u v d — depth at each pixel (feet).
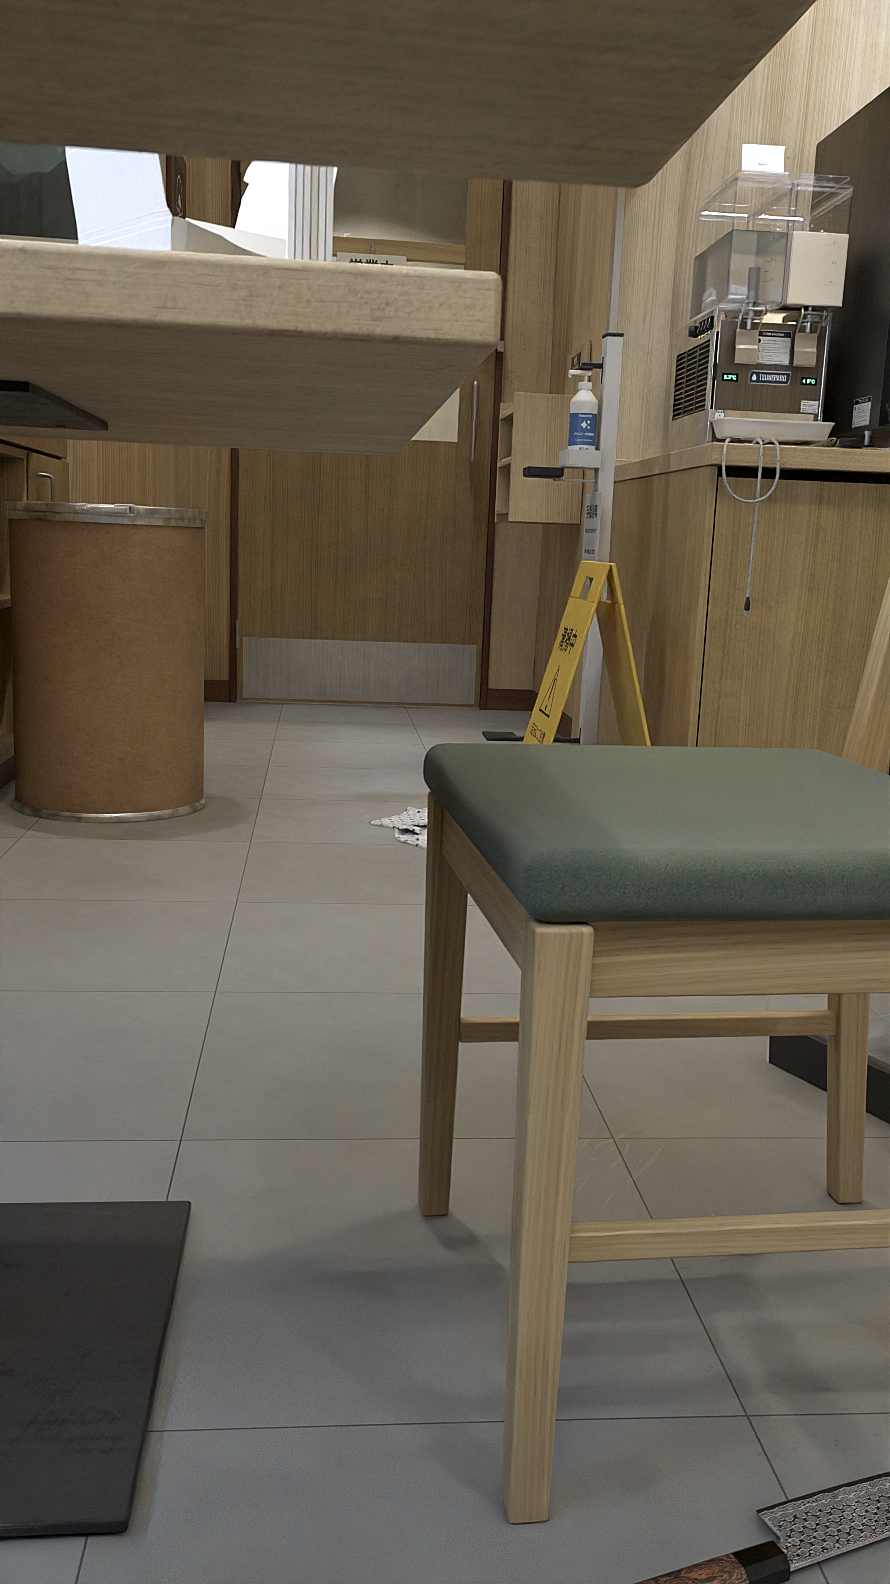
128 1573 2.617
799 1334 3.502
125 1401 3.051
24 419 3.090
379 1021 5.621
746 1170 4.412
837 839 2.718
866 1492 2.887
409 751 12.799
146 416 3.091
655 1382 3.275
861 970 2.715
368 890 7.697
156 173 2.844
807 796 3.189
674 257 12.273
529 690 16.232
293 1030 5.479
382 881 7.912
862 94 12.159
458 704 16.164
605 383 10.239
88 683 8.981
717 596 9.563
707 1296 3.659
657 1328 3.500
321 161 0.921
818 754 3.871
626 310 12.322
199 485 15.411
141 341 1.849
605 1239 2.741
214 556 15.581
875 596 9.675
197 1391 3.168
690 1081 5.128
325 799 10.298
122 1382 3.118
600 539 10.466
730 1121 4.784
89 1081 4.897
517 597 16.015
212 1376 3.226
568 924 2.553
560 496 13.402
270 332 1.743
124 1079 4.926
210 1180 4.190
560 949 2.531
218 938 6.673
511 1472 2.759
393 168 0.931
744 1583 2.591
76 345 1.922
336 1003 5.815
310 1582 2.612
